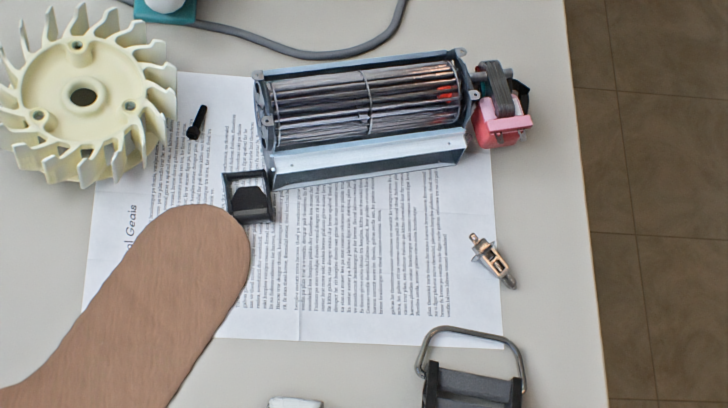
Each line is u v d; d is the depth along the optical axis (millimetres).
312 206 741
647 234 1835
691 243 1842
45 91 713
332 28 809
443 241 747
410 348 708
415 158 770
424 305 723
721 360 1754
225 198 723
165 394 664
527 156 790
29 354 662
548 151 795
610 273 1789
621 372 1713
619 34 2016
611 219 1835
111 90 722
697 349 1755
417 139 737
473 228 755
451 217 756
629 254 1811
